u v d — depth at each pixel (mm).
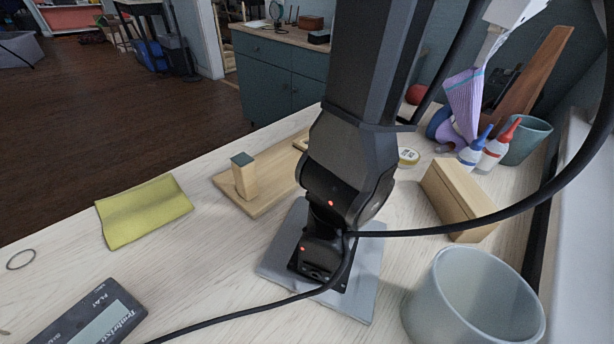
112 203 363
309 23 1346
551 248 271
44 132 1850
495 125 505
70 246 314
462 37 128
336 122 173
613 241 270
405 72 142
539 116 996
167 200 351
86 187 1410
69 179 1458
